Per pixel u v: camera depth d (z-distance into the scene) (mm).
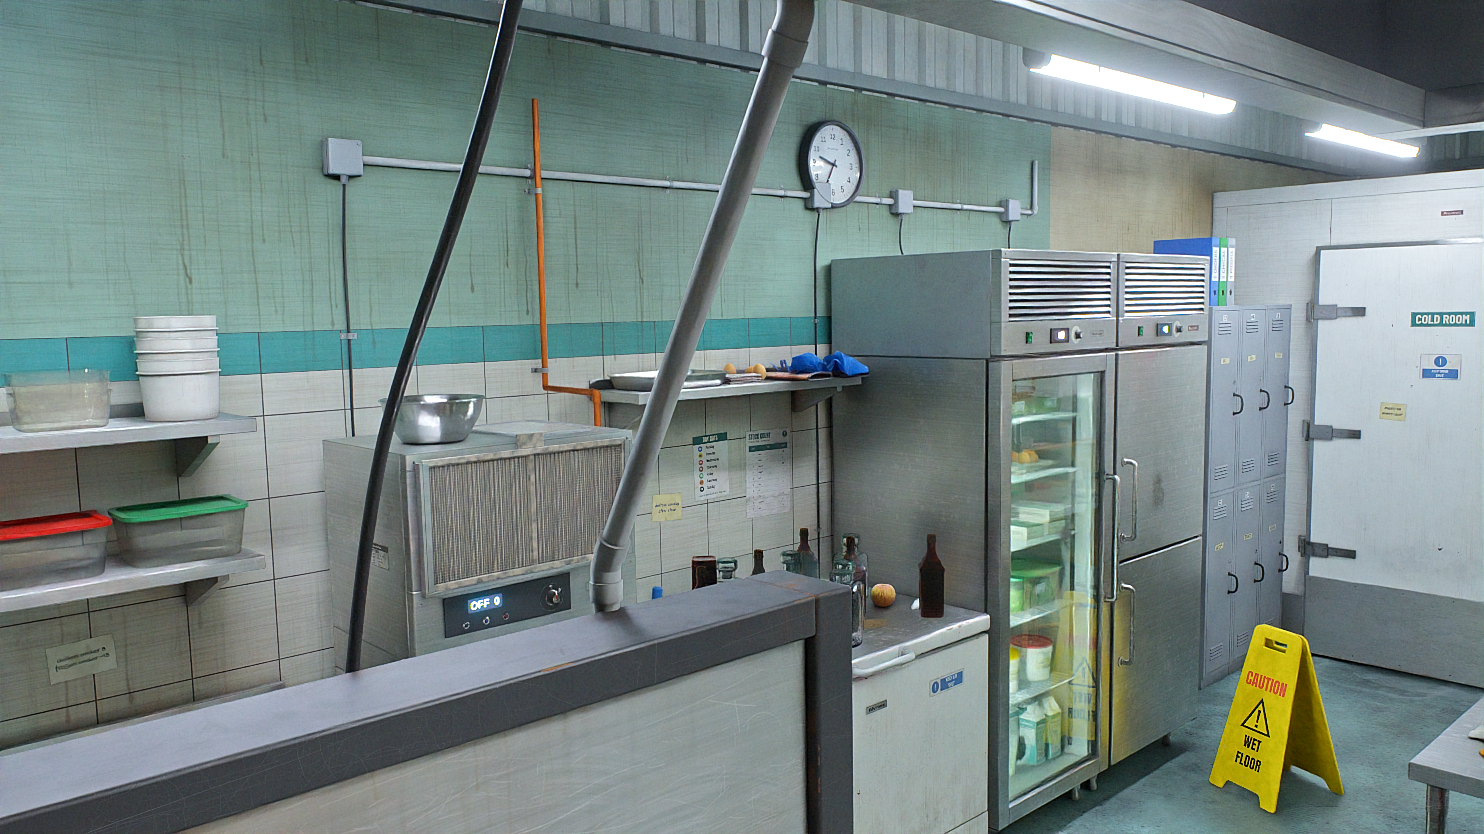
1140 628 4157
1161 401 4154
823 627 801
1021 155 4726
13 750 2324
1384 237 5370
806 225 3870
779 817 797
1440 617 5252
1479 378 5055
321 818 566
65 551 2389
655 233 3423
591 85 3229
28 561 2344
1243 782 4097
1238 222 5873
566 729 665
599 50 3240
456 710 603
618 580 763
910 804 3293
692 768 737
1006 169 4659
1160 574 4238
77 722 2430
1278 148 6624
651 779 713
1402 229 5310
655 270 3432
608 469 2692
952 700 3403
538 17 3096
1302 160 6741
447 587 2414
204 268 2546
